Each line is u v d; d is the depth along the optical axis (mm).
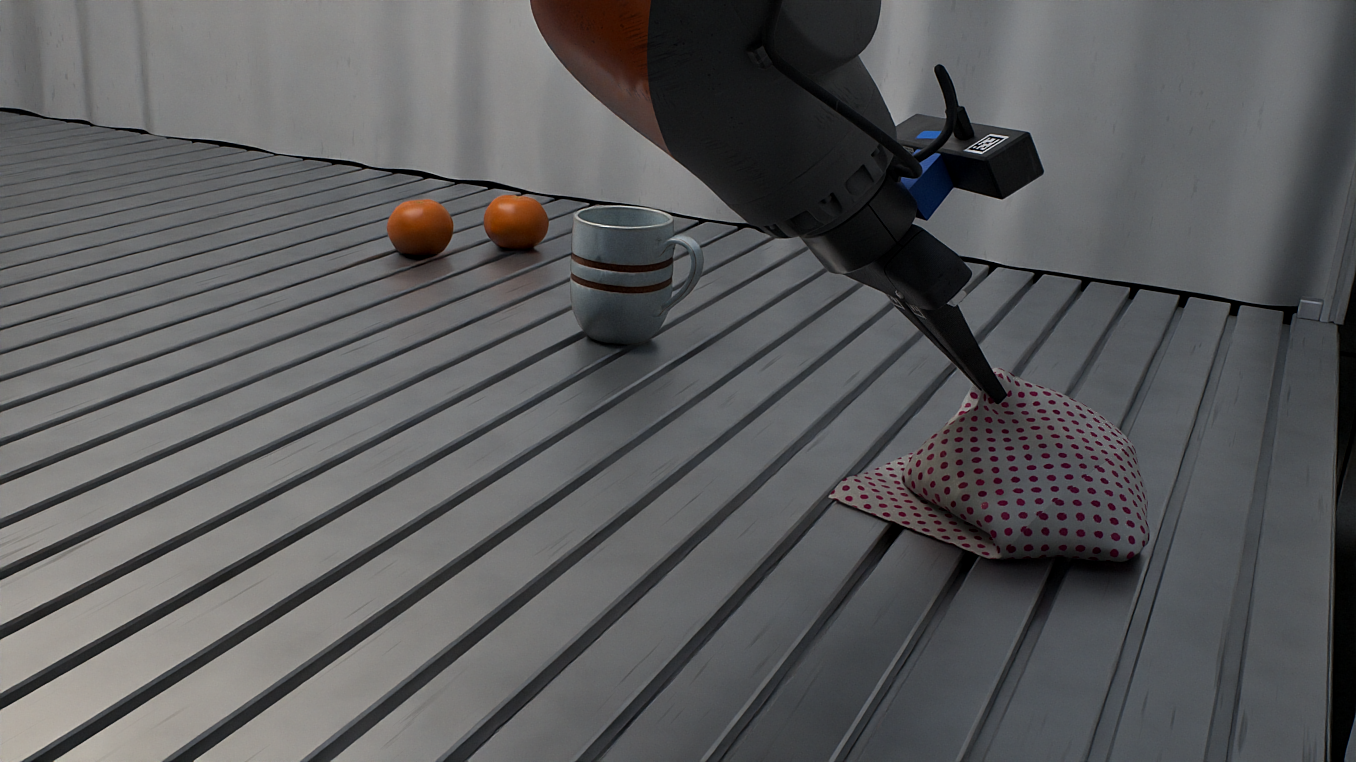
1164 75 1270
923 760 562
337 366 985
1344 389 1377
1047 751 572
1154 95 1278
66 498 763
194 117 1809
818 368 1042
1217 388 1043
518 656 622
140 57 1825
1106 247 1338
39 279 1156
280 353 1006
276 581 677
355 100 1698
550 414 916
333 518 761
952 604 691
